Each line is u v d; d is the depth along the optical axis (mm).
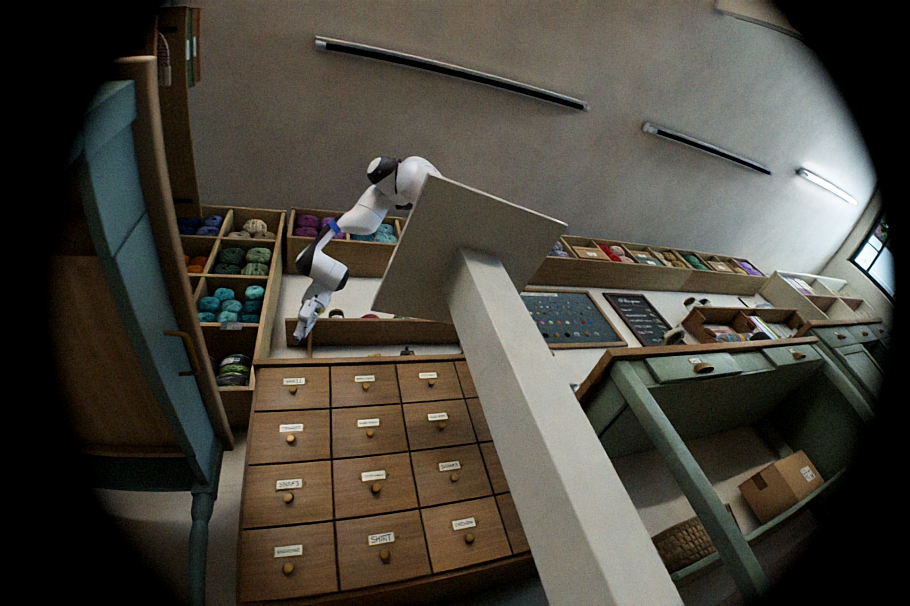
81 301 432
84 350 482
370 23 1634
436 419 1028
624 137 2405
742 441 1868
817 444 1714
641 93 2219
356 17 1601
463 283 716
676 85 2234
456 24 1732
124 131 388
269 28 1527
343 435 920
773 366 1440
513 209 742
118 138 376
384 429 964
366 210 1294
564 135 2290
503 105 2069
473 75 1842
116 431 615
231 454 1183
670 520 1414
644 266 2687
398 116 1963
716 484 1607
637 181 2680
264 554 671
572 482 422
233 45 1526
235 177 1928
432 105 1971
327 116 1864
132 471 744
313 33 1596
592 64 2028
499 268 769
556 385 551
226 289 1464
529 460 471
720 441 1829
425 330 1757
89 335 469
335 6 1547
